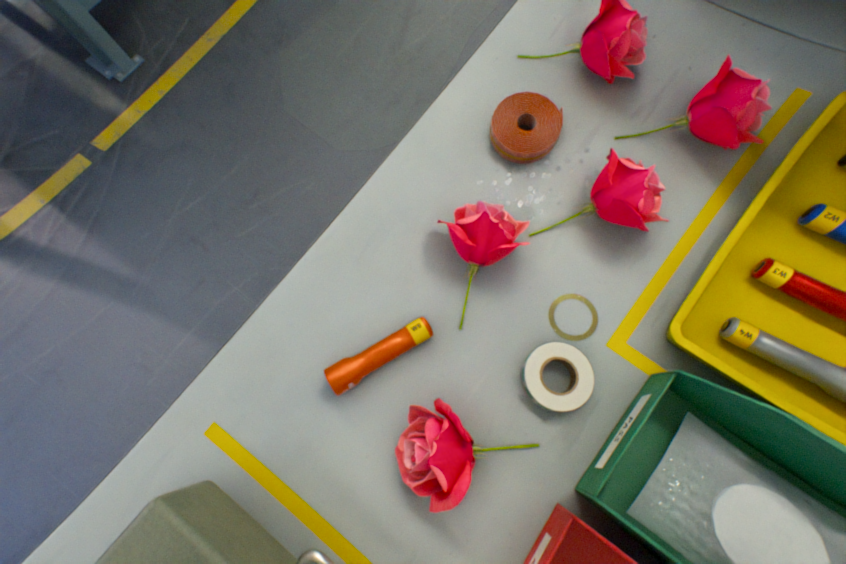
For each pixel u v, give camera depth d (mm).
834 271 574
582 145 628
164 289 1430
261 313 584
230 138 1549
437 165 627
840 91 632
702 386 483
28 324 1415
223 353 573
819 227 570
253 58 1620
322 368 565
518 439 540
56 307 1425
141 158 1538
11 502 1304
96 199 1507
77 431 1338
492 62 662
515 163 624
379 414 550
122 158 1539
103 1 1678
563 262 589
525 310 575
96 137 1559
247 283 1428
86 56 1630
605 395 549
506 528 518
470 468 467
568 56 661
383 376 561
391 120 1551
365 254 599
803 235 585
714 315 564
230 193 1502
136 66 1614
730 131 568
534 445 535
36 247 1472
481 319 574
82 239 1475
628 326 567
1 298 1436
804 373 526
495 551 513
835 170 604
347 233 606
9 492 1310
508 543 515
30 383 1374
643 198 534
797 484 521
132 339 1396
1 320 1420
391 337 548
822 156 608
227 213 1485
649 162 619
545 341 566
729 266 578
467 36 1619
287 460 541
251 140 1546
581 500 523
